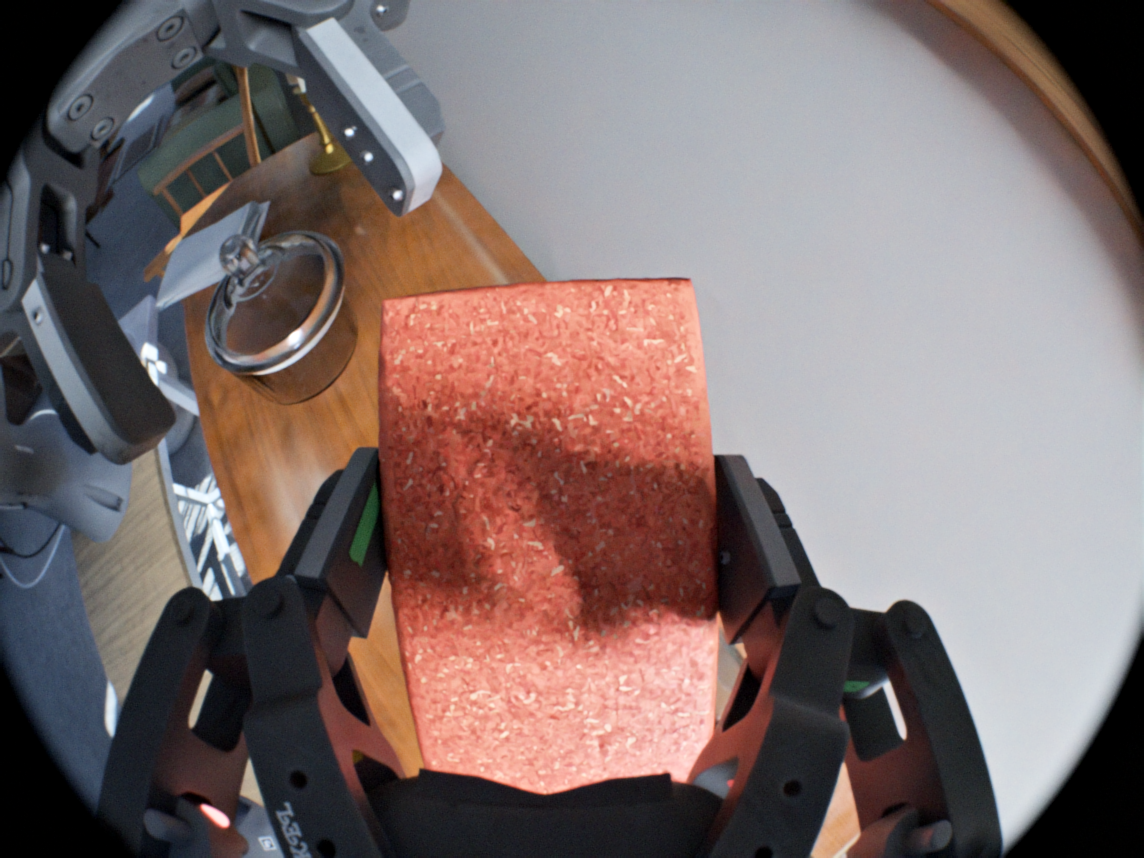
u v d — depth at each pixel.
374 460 0.083
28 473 0.240
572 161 0.345
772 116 0.166
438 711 0.075
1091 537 0.085
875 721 0.052
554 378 0.082
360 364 0.448
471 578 0.078
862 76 0.109
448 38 0.359
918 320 0.161
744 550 0.072
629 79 0.226
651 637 0.077
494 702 0.076
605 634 0.077
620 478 0.081
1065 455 0.099
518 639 0.077
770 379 0.295
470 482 0.080
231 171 1.350
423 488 0.080
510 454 0.081
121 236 1.556
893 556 0.250
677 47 0.178
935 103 0.088
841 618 0.054
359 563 0.071
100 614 0.384
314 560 0.061
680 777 0.074
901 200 0.135
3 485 0.182
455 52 0.370
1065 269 0.072
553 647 0.077
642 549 0.079
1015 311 0.106
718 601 0.081
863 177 0.145
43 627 0.755
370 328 0.463
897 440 0.210
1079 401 0.085
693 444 0.081
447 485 0.080
